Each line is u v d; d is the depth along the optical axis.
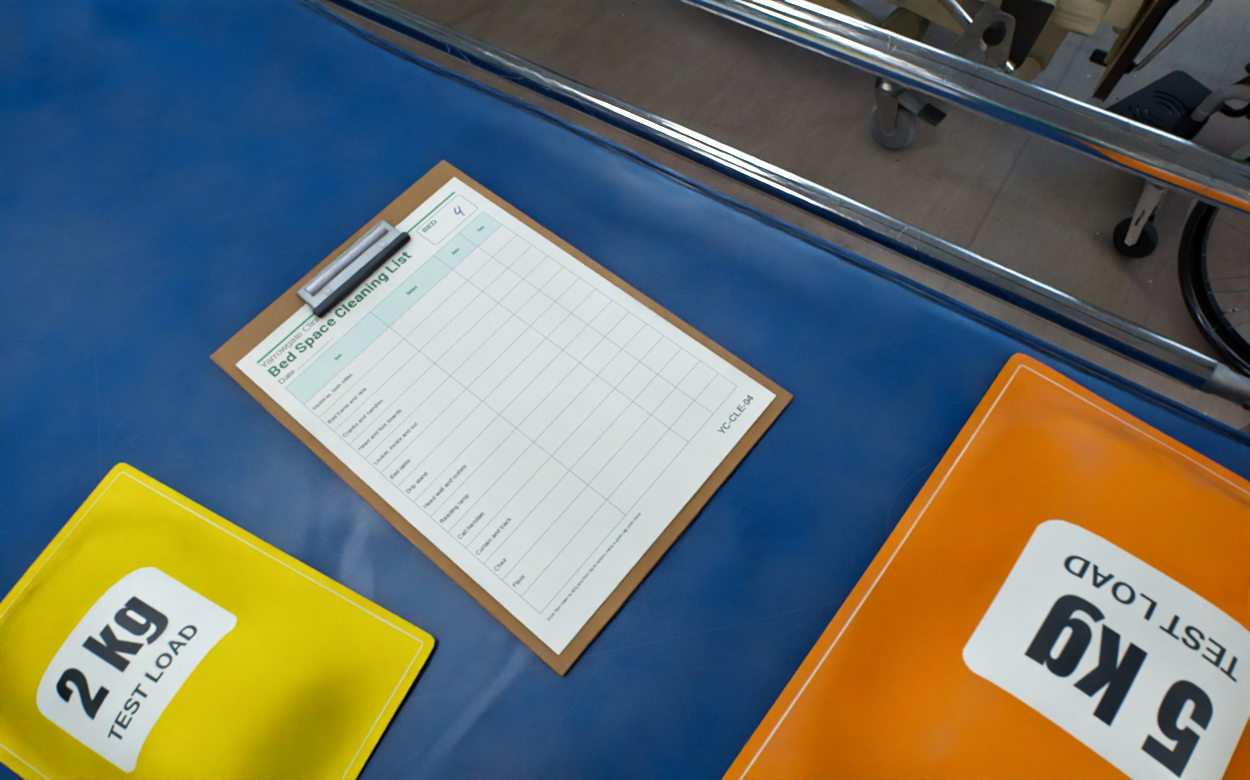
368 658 0.399
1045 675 0.330
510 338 0.482
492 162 0.556
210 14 0.623
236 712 0.357
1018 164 1.747
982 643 0.346
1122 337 0.499
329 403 0.467
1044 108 0.401
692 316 0.493
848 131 1.815
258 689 0.363
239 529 0.439
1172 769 0.313
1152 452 0.401
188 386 0.484
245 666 0.366
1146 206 1.536
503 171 0.552
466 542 0.427
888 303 0.493
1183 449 0.436
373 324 0.490
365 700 0.391
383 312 0.494
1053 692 0.326
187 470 0.458
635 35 1.997
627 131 0.613
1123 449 0.391
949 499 0.424
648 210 0.534
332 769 0.378
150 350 0.498
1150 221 1.545
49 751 0.380
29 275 0.522
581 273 0.502
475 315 0.491
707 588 0.416
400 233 0.515
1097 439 0.401
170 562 0.405
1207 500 0.369
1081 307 0.507
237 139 0.577
